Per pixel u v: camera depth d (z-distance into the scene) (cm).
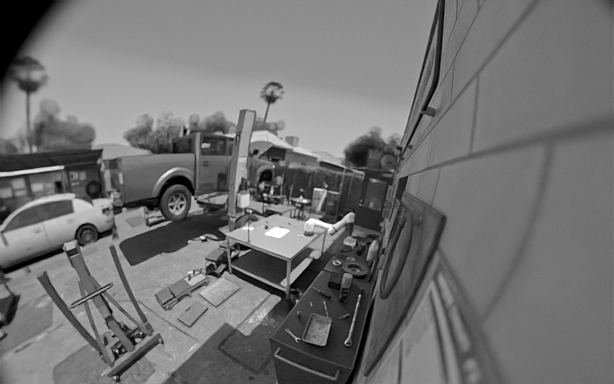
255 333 189.4
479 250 18.5
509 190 13.3
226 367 132.8
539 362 5.1
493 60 11.5
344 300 129.9
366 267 224.9
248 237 243.2
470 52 17.7
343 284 124.8
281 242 268.0
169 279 211.1
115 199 120.2
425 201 56.6
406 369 27.1
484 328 12.8
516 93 9.3
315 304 124.7
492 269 14.8
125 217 344.7
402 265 44.6
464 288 20.2
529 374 5.4
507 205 13.6
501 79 11.3
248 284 272.0
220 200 736.6
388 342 48.7
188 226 411.2
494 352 10.0
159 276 205.5
